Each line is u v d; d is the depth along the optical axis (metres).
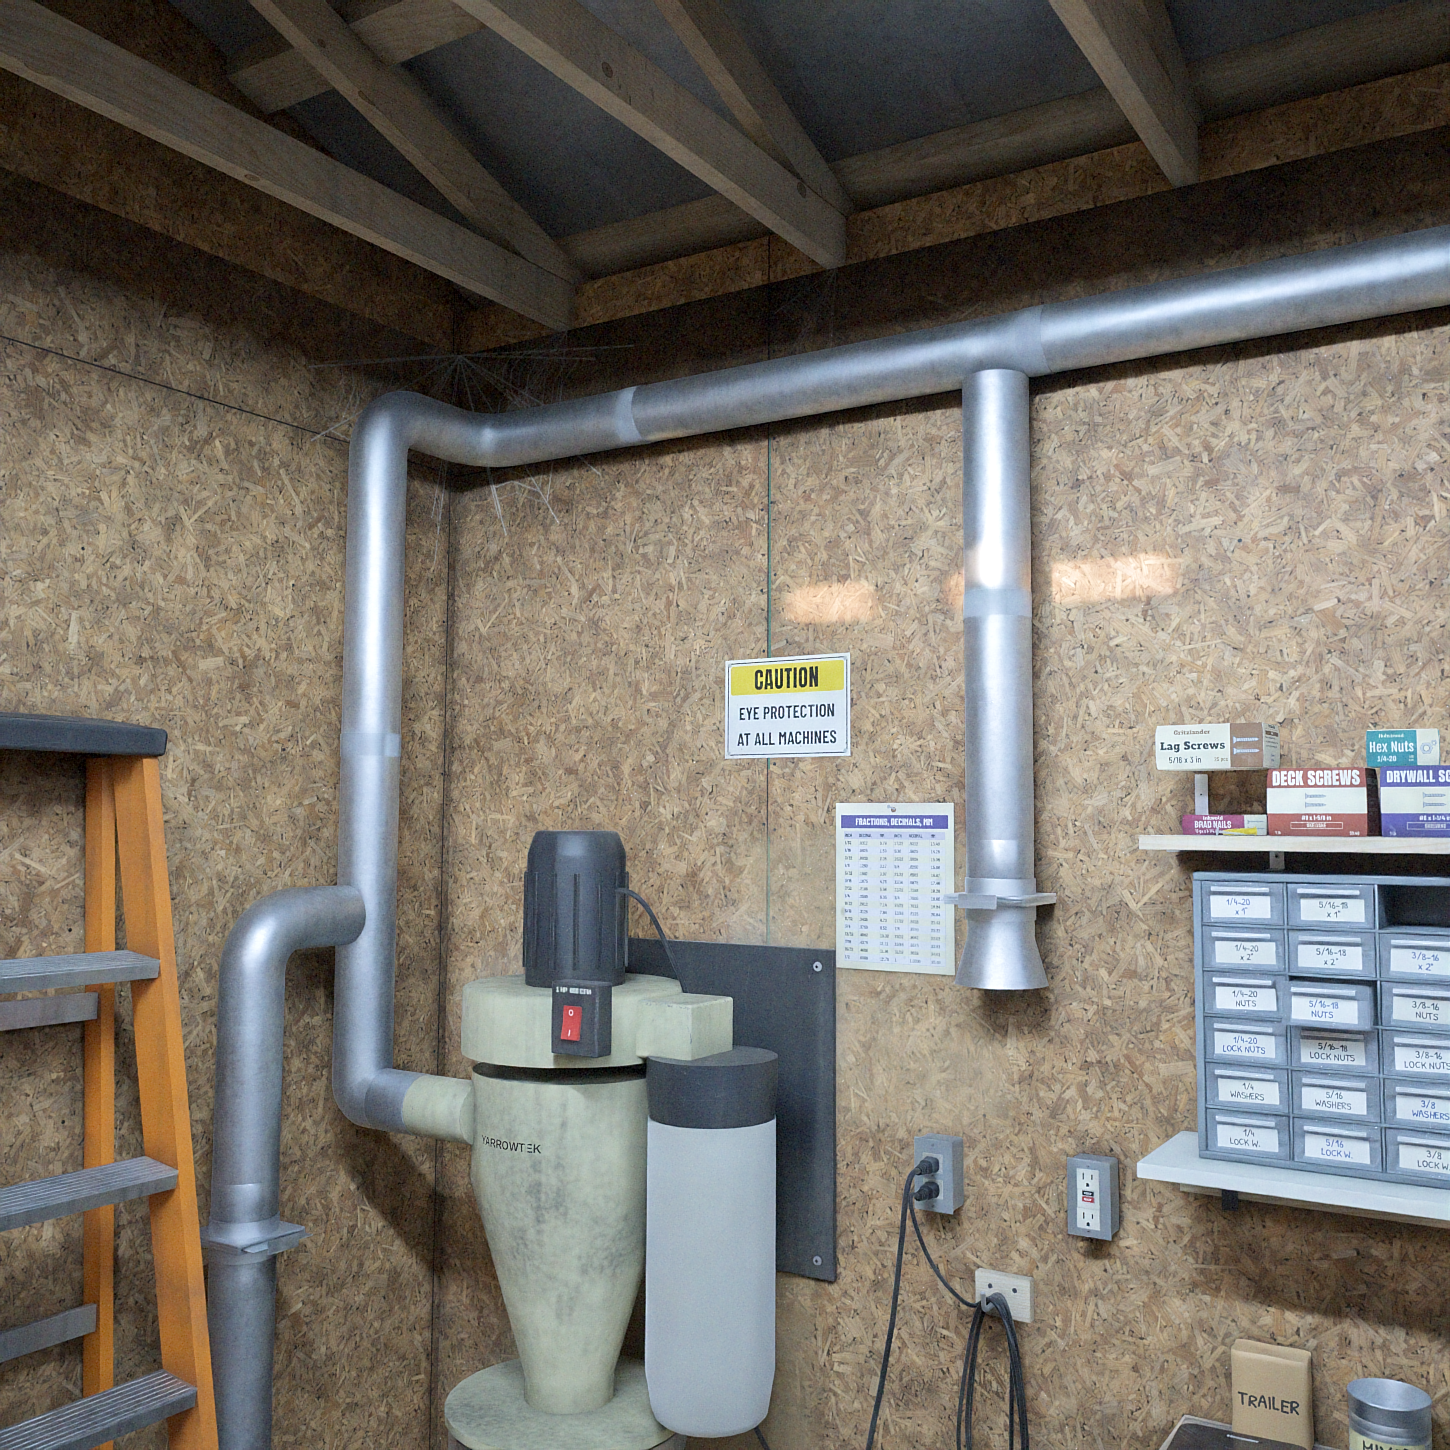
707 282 2.619
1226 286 1.981
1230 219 2.109
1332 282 1.906
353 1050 2.416
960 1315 2.215
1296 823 1.859
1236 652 2.060
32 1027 2.098
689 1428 2.091
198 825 2.358
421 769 2.808
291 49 2.375
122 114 1.949
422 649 2.823
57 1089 2.128
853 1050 2.347
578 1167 2.188
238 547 2.449
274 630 2.509
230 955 2.232
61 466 2.171
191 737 2.353
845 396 2.326
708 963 2.499
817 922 2.401
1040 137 2.276
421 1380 2.746
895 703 2.351
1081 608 2.190
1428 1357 1.864
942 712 2.304
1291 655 2.019
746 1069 2.131
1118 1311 2.085
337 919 2.361
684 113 2.035
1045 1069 2.169
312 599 2.586
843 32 2.194
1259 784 2.030
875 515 2.396
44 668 2.135
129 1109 2.229
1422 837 1.766
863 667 2.387
